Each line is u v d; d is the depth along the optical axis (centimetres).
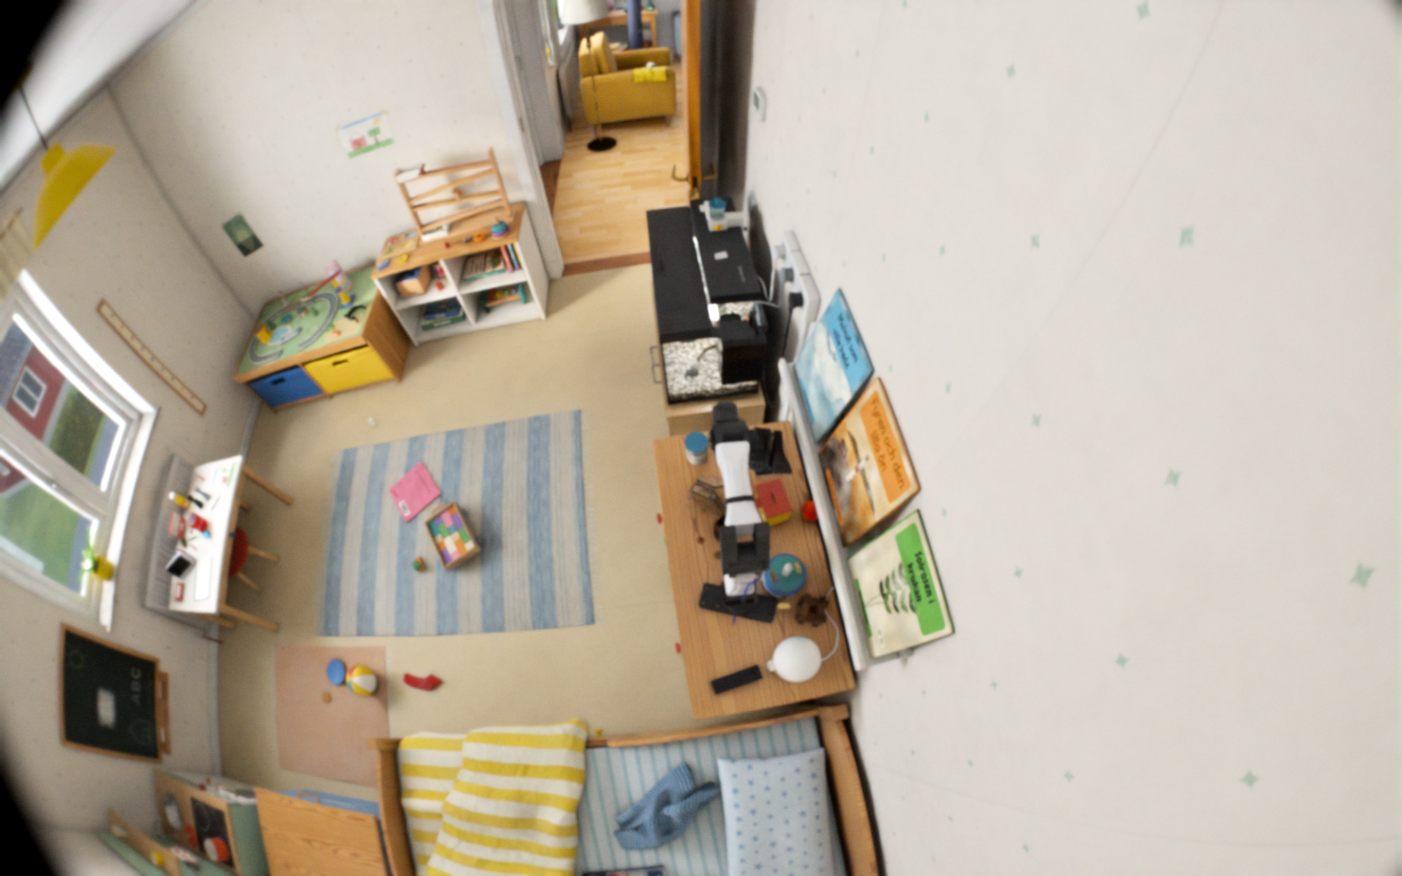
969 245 53.5
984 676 61.0
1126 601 35.2
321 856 97.8
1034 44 31.7
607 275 293.7
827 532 99.8
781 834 126.3
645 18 427.7
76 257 67.8
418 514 214.7
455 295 263.8
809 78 89.8
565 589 203.3
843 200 88.7
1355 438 12.9
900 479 81.4
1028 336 46.5
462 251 217.1
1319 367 15.3
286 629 177.8
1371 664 9.7
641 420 245.2
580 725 150.8
